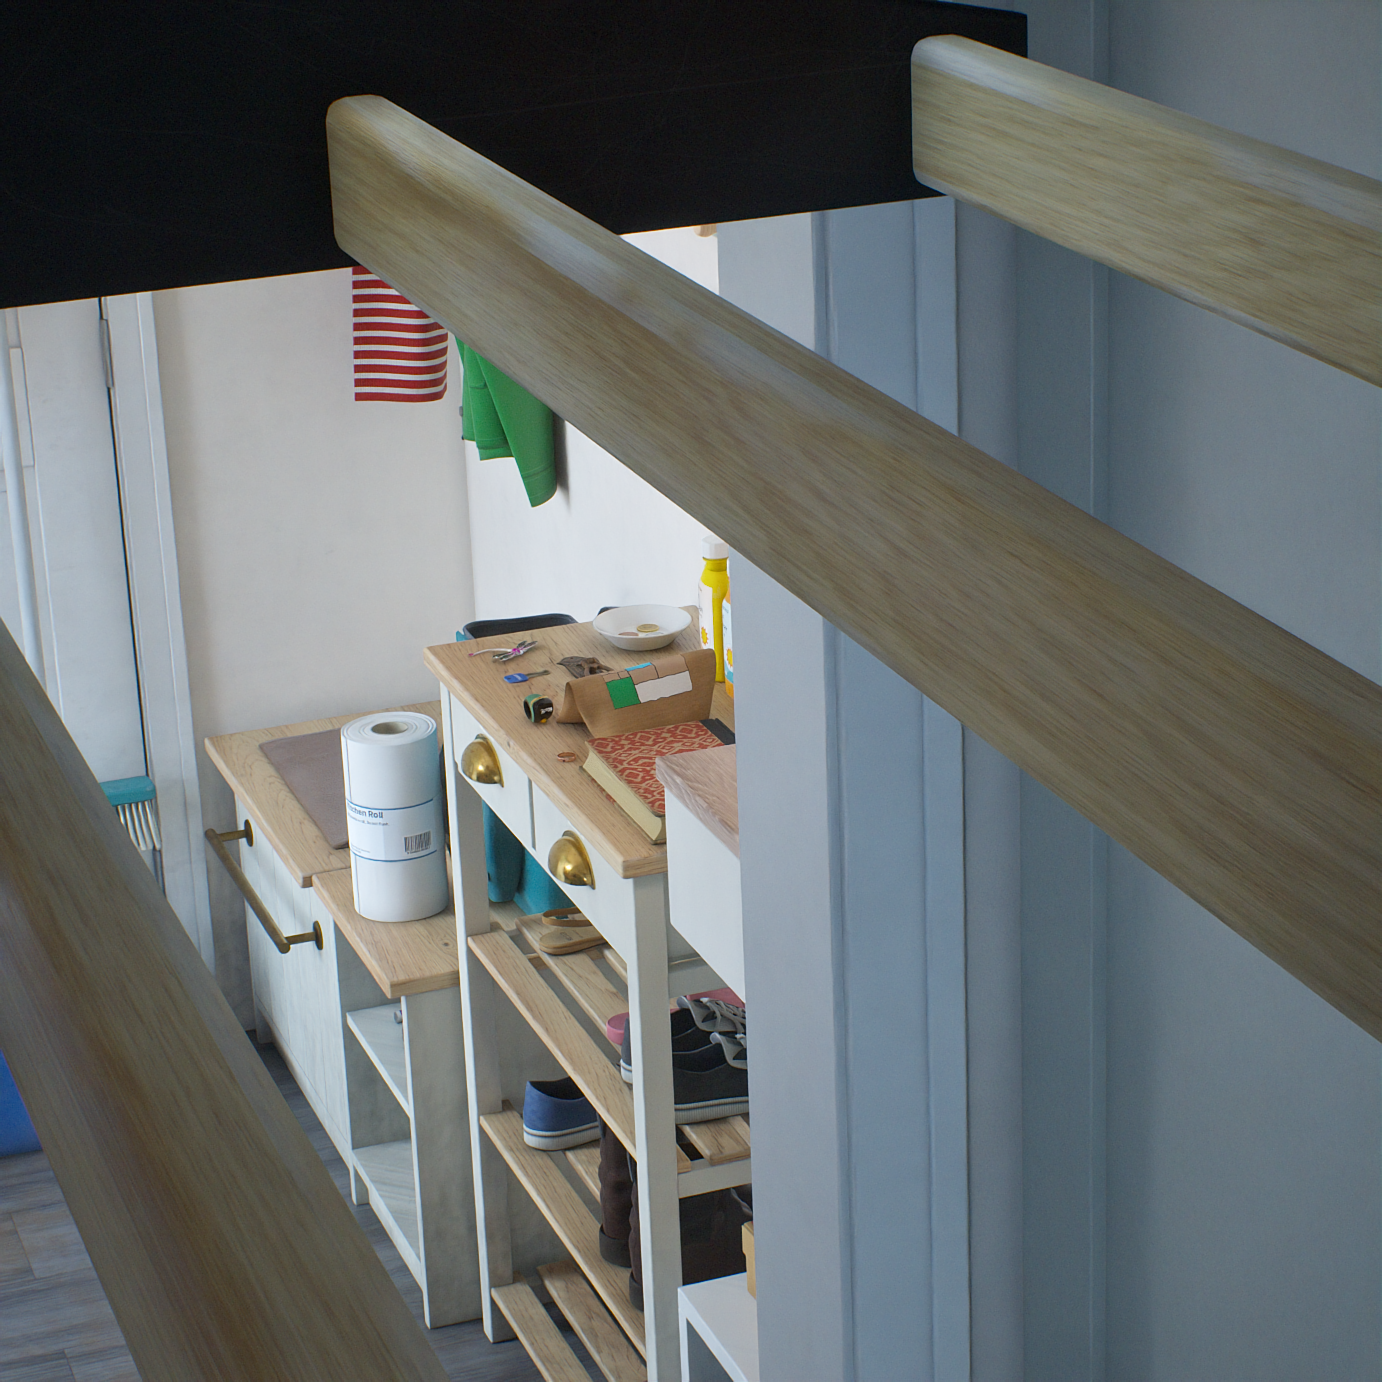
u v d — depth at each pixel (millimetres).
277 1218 242
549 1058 4034
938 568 404
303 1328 227
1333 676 335
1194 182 584
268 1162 249
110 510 4576
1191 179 584
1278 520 1358
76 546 4575
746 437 459
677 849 3113
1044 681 381
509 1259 4027
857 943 1627
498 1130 3916
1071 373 1495
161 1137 255
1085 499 1502
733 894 2984
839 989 1644
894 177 694
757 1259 1817
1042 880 1609
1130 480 1476
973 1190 1709
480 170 580
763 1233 1800
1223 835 346
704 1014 3511
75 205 637
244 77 641
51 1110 299
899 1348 1710
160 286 648
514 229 547
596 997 3712
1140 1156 1574
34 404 4495
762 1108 1770
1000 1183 1714
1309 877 330
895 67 686
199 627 4667
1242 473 1380
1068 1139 1628
